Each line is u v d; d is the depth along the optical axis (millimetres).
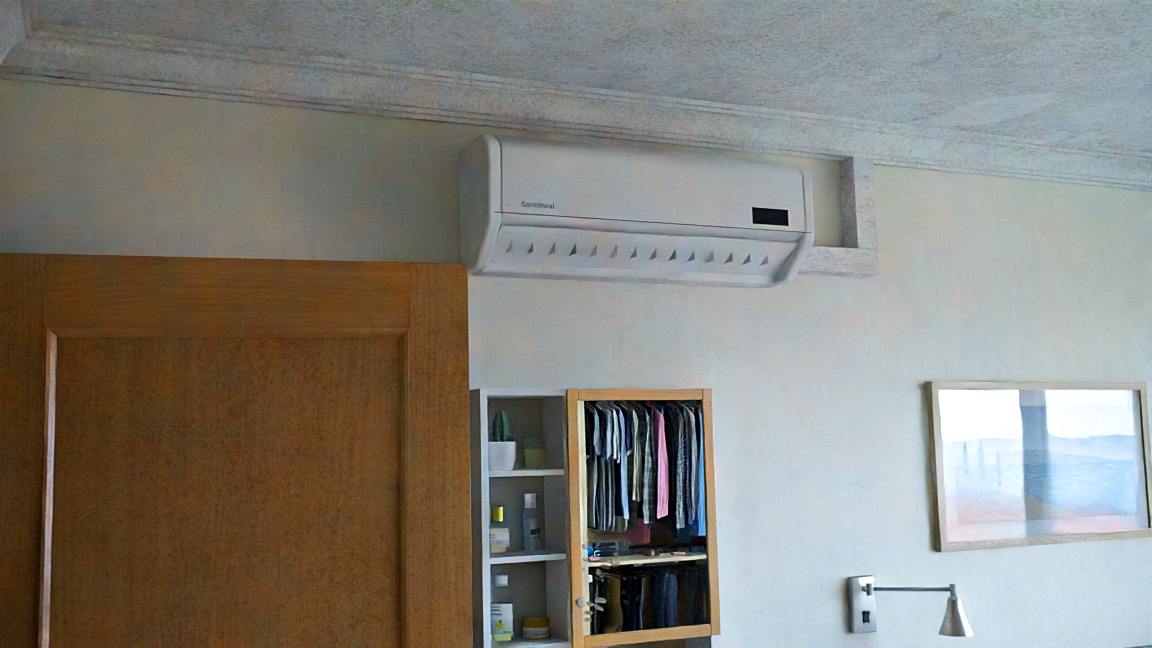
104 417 1935
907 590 2777
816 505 2817
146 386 1960
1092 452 3191
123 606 1910
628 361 2651
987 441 3042
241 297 2014
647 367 2670
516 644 2360
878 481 2901
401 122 2492
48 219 2183
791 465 2801
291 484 2010
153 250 2254
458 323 2121
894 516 2909
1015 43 2368
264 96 2358
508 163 2361
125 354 1956
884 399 2937
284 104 2381
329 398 2046
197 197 2299
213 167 2318
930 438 2979
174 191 2282
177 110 2302
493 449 2395
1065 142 3175
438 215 2502
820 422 2849
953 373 3039
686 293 2734
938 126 2983
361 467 2048
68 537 1898
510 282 2554
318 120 2417
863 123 2895
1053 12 2200
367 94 2437
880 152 2992
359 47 2302
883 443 2921
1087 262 3285
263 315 2022
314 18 2143
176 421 1967
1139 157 3309
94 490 1917
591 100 2613
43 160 2191
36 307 1916
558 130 2633
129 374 1954
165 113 2292
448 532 2072
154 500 1943
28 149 2182
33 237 2168
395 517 2056
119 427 1940
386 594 2036
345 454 2043
